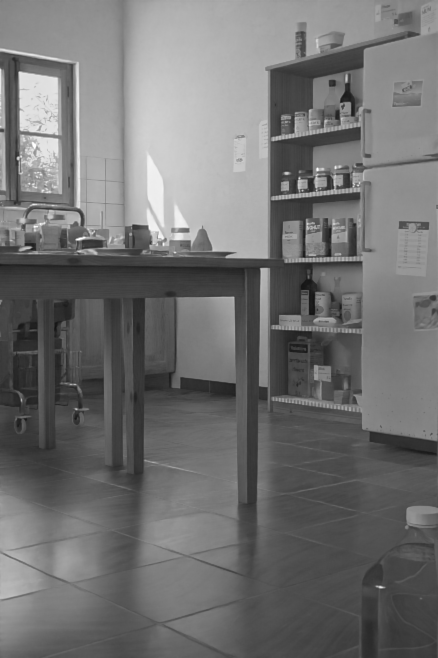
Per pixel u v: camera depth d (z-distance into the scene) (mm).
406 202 3725
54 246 3287
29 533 2545
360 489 3078
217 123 5683
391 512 2769
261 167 5405
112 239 5813
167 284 2656
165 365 5996
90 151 6260
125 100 6396
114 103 6368
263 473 3340
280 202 4925
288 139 4800
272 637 1794
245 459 2872
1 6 5811
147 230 3098
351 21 4859
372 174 3851
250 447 2874
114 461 3472
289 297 4992
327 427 4401
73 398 5534
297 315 4853
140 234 3066
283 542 2451
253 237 5475
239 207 5559
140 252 2624
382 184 3813
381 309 3839
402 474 3317
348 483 3171
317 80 5023
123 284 2559
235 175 5576
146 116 6222
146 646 1751
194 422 4569
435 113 3607
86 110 6229
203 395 5668
